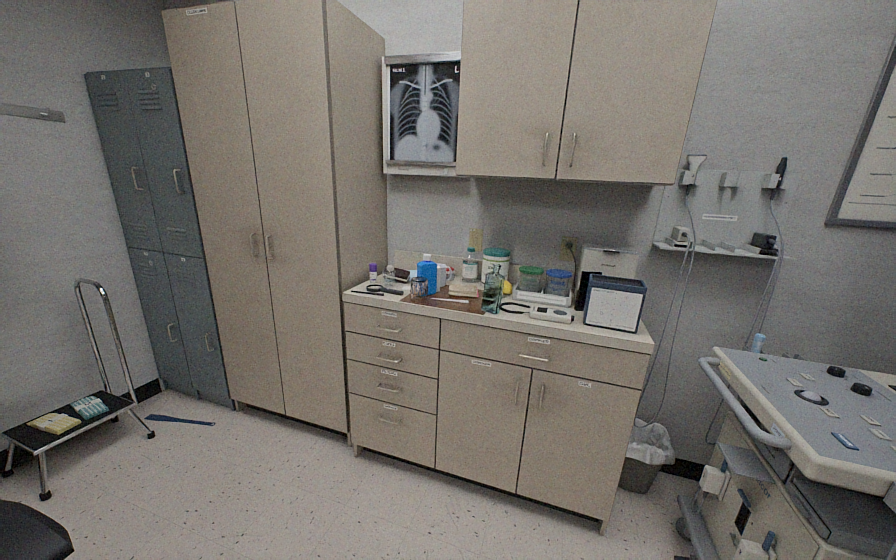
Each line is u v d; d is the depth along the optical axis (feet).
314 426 6.302
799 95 3.933
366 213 5.350
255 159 4.771
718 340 4.903
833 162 4.000
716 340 4.911
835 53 3.750
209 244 5.508
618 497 5.184
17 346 5.081
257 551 4.205
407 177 5.683
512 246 5.455
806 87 3.896
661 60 3.462
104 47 5.545
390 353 4.778
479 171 4.329
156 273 6.121
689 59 3.392
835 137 3.936
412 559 4.201
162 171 5.390
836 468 2.296
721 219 4.475
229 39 4.382
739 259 4.553
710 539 4.021
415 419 4.969
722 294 4.727
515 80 3.920
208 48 4.514
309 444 5.905
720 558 3.790
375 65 5.038
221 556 4.131
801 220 4.239
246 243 5.254
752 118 4.117
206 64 4.592
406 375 4.797
